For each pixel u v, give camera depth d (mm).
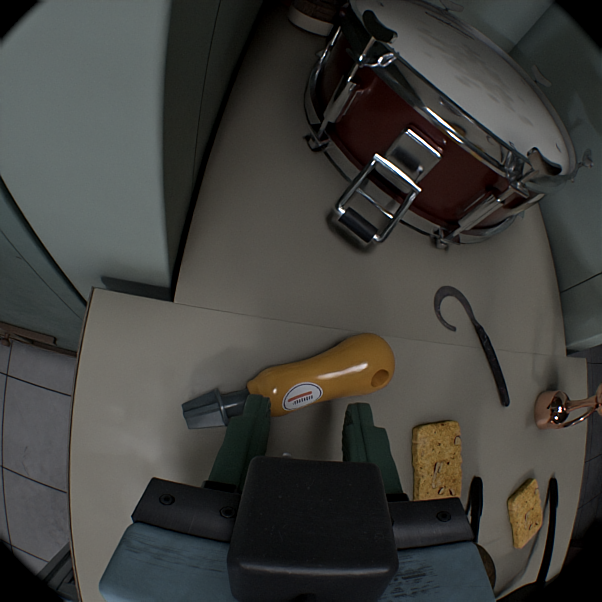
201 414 191
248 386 200
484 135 192
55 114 85
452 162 229
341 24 221
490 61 279
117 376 197
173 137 122
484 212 241
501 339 294
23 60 60
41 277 225
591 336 291
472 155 215
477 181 235
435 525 77
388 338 259
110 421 187
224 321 229
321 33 369
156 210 144
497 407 269
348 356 209
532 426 275
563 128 271
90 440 178
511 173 208
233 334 228
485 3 353
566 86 319
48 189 126
